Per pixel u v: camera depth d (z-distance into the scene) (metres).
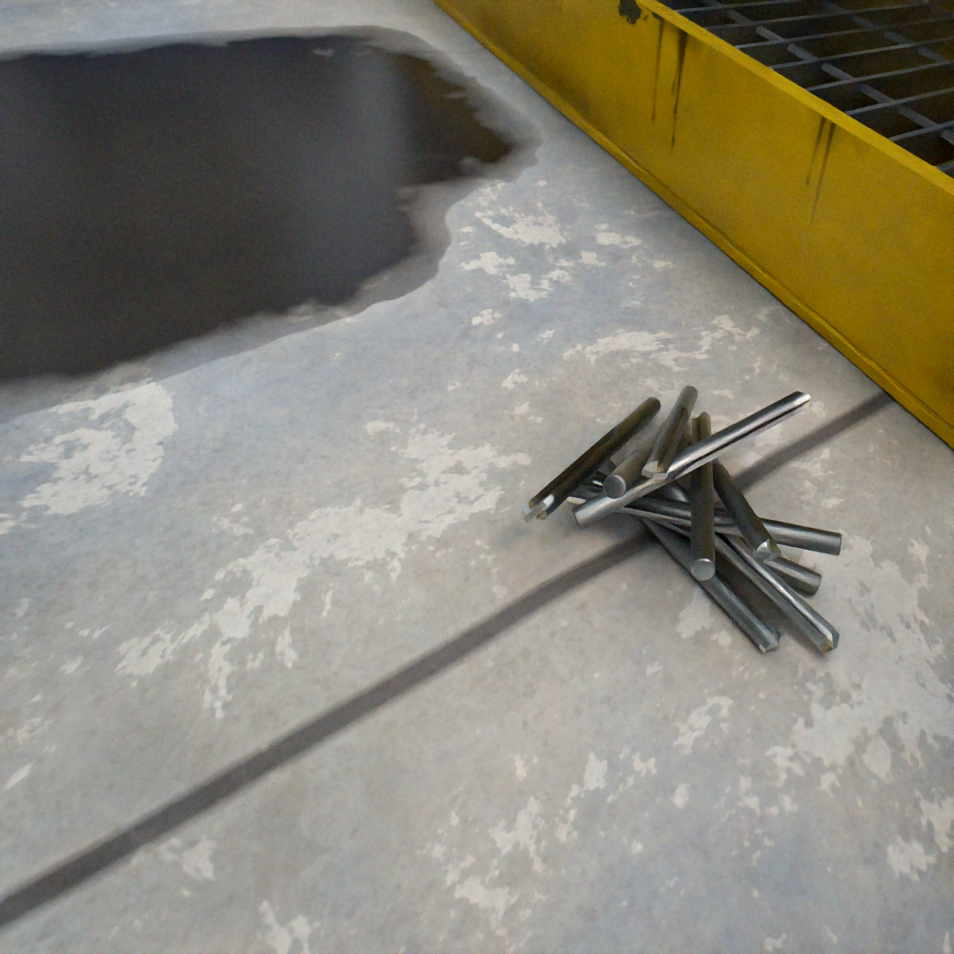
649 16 0.542
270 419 0.369
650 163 0.590
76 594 0.291
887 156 0.408
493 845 0.249
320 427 0.370
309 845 0.242
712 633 0.319
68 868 0.228
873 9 0.622
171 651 0.280
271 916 0.227
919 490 0.399
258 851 0.239
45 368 0.371
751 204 0.507
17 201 0.467
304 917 0.228
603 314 0.471
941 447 0.426
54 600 0.288
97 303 0.411
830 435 0.420
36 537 0.306
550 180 0.588
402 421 0.381
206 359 0.393
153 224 0.470
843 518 0.377
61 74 0.597
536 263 0.502
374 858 0.242
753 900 0.249
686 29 0.514
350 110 0.625
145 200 0.488
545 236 0.528
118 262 0.439
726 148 0.512
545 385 0.416
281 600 0.301
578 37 0.626
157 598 0.295
